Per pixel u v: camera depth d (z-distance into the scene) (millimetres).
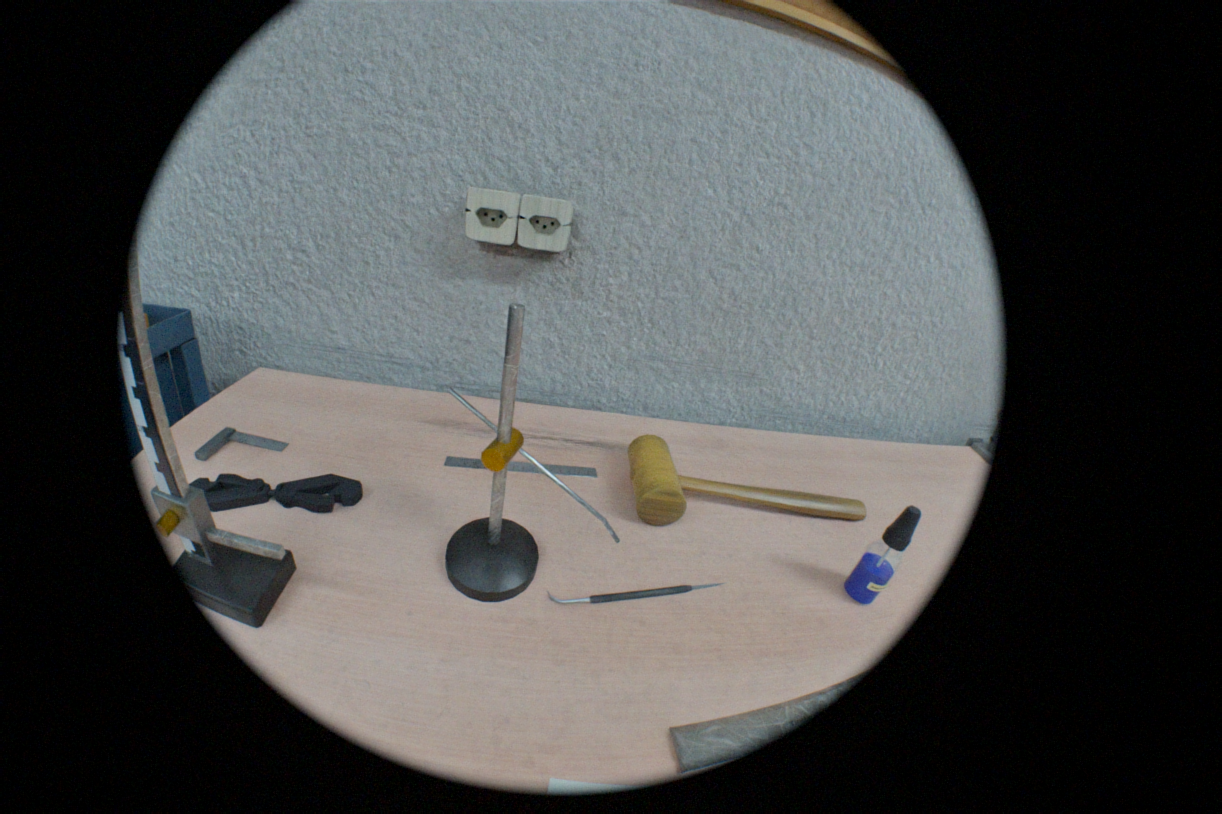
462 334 561
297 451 371
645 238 512
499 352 572
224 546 233
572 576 292
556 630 249
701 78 438
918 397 610
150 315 441
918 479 473
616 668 228
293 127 451
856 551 343
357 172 475
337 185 481
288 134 454
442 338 563
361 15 403
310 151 463
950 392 608
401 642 224
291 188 480
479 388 594
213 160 459
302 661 196
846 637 253
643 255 520
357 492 322
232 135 449
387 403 481
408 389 521
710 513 378
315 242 508
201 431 365
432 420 462
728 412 614
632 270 528
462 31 416
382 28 411
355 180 479
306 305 542
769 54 424
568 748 180
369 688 193
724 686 221
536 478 393
